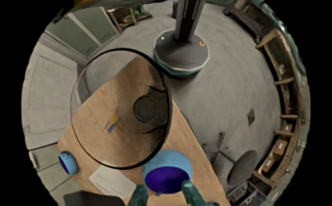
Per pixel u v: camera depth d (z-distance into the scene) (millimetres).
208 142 921
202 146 907
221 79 932
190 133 197
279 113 923
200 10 302
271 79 935
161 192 135
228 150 815
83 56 791
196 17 372
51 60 246
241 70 935
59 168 140
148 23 948
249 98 929
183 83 931
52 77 305
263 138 917
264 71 937
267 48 705
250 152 382
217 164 915
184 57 672
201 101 928
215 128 923
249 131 921
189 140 196
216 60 936
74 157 195
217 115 926
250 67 937
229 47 941
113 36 878
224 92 930
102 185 192
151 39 942
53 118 279
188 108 927
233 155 916
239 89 930
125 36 944
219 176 911
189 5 277
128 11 808
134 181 194
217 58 937
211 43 941
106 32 733
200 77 933
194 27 480
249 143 918
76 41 491
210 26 948
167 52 673
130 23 950
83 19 301
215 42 941
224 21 954
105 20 542
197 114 926
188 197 80
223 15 959
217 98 929
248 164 365
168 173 189
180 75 786
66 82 518
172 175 189
